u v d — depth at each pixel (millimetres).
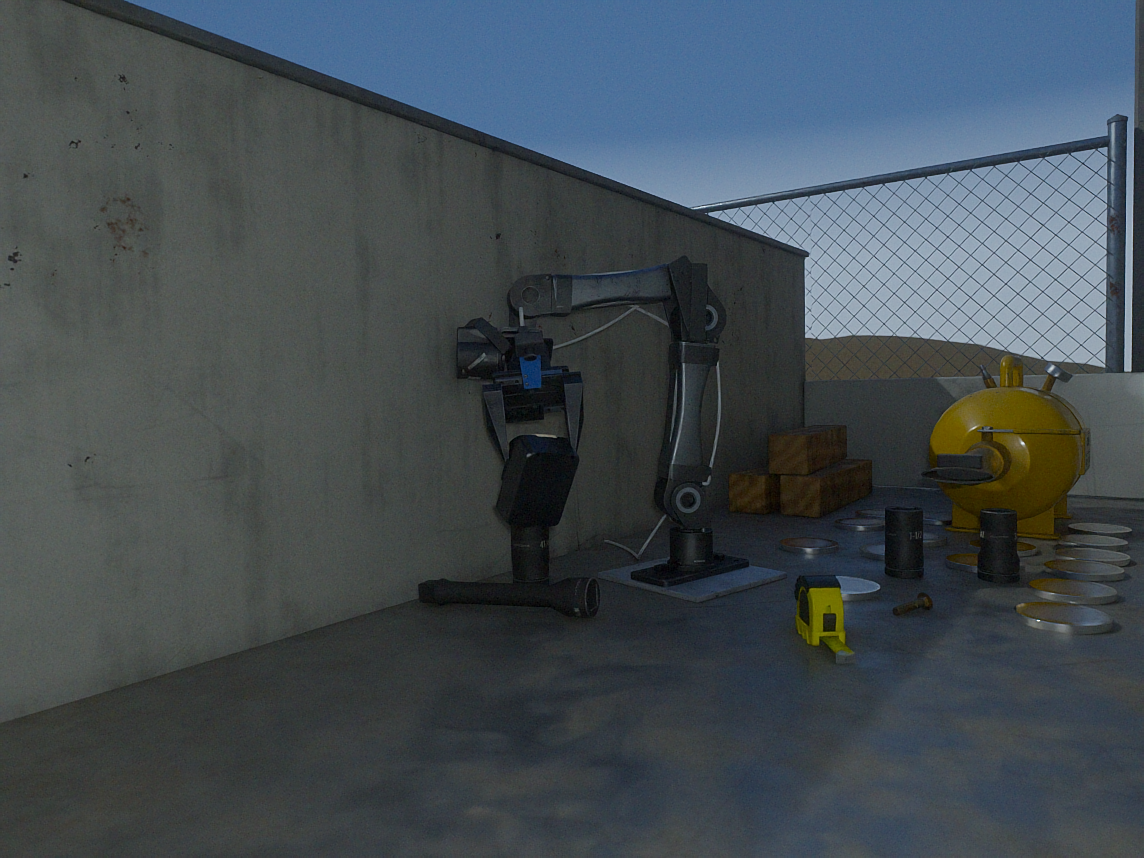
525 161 1281
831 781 568
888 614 977
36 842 511
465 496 1177
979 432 1417
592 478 1444
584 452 1423
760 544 1427
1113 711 678
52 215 733
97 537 767
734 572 1179
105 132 769
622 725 670
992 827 505
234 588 882
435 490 1128
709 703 713
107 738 665
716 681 766
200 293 847
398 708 716
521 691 751
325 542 979
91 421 761
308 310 956
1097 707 687
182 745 649
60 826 529
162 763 618
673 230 1677
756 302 2030
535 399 1058
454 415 1157
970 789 553
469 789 567
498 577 1215
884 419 2169
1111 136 2905
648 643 885
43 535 729
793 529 1569
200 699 747
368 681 785
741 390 1962
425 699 736
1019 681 750
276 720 695
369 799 556
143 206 799
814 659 822
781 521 1665
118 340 781
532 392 1049
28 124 716
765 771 585
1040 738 629
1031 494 1393
